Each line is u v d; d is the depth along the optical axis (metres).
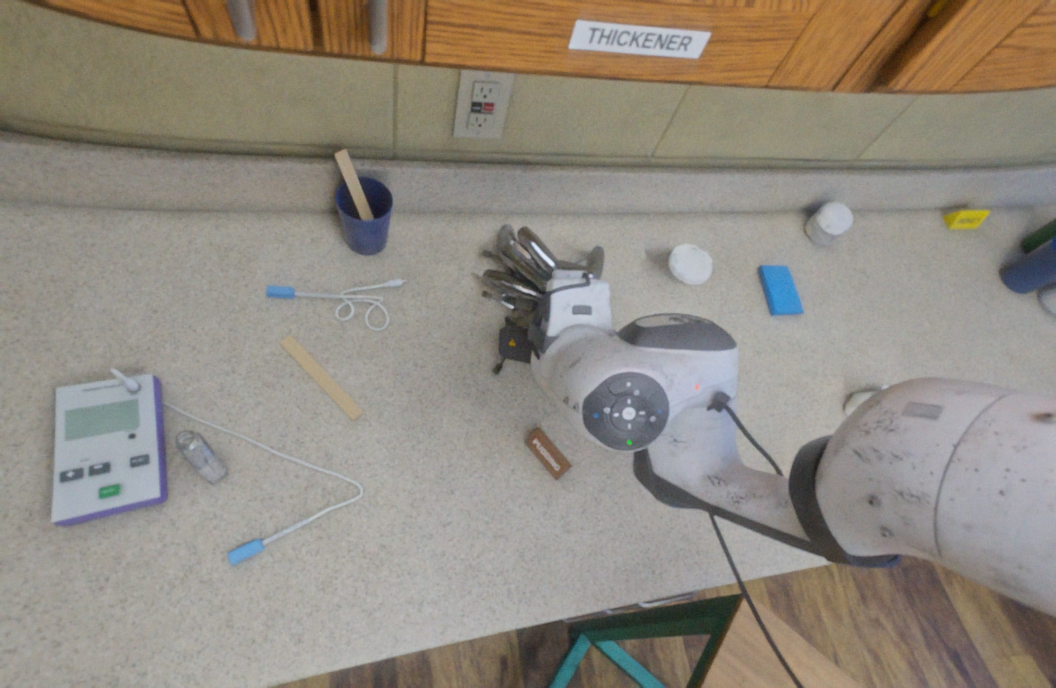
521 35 0.362
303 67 0.725
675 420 0.546
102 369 0.759
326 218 0.924
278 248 0.883
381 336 0.864
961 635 1.908
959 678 1.850
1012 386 1.124
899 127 1.050
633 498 0.854
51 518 0.666
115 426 0.708
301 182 0.861
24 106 0.734
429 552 0.758
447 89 0.790
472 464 0.818
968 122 1.081
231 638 0.674
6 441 0.709
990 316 1.190
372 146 0.853
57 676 0.639
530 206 1.005
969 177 1.202
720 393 0.533
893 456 0.356
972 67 0.472
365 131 0.827
